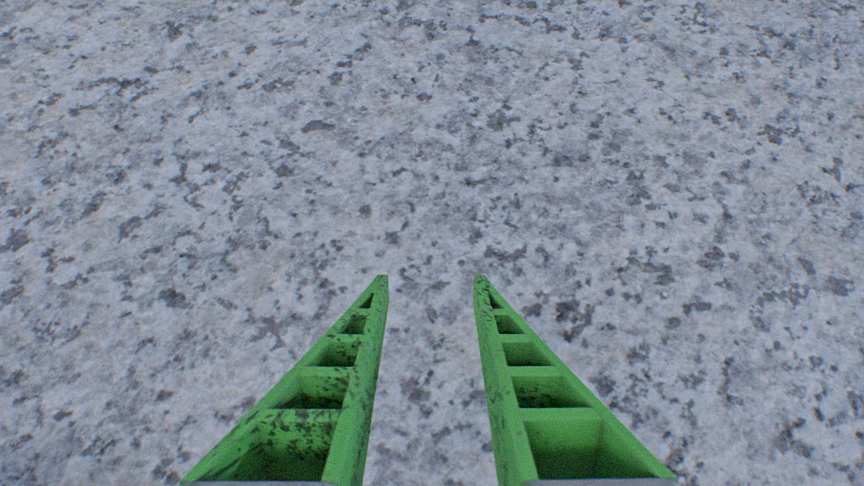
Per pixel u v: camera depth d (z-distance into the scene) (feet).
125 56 1.082
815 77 1.100
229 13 1.139
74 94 1.038
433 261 0.902
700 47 1.127
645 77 1.087
